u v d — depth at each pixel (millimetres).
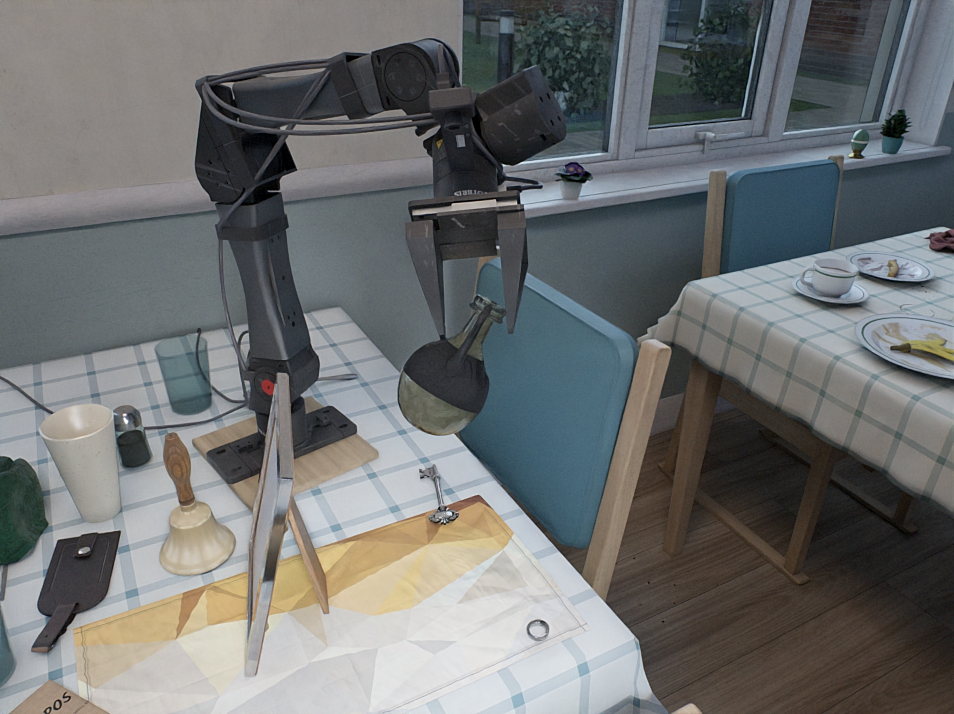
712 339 1556
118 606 778
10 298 1346
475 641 749
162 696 685
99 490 863
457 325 1859
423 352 660
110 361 1230
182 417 1091
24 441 1028
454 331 1862
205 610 775
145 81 1303
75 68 1246
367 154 1556
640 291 2121
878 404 1250
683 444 1774
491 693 698
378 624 765
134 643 736
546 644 748
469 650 740
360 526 895
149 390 1154
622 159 2080
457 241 707
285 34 1380
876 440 1263
